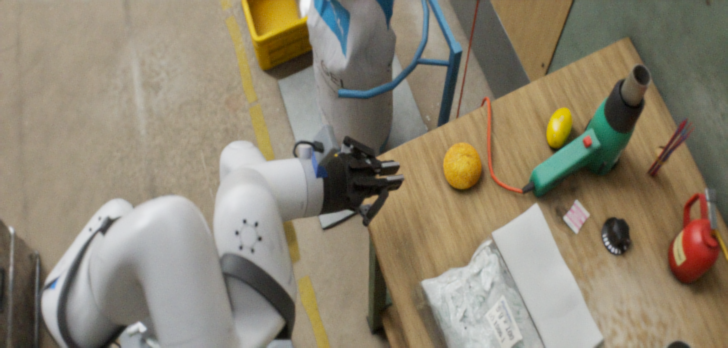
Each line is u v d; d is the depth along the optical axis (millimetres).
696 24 991
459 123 1117
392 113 1882
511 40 1771
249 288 636
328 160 829
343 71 1530
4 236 1639
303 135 2012
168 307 534
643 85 883
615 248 1013
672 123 1118
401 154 1093
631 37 1197
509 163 1086
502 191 1065
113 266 532
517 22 1699
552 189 1066
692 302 982
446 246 1027
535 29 1606
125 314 588
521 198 1060
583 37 1382
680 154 1092
